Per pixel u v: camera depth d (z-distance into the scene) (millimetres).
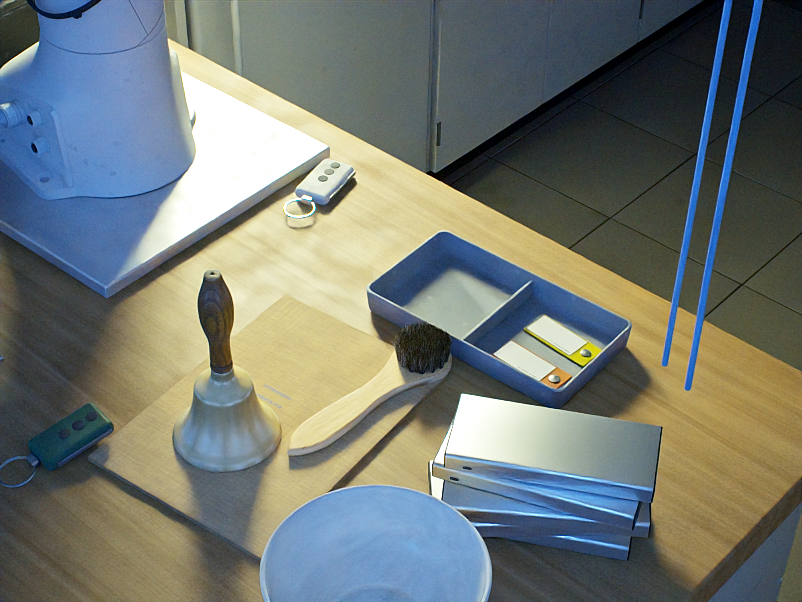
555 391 1170
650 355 1240
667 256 2879
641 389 1208
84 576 1053
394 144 2734
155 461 1133
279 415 1173
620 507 1031
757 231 2944
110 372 1213
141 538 1081
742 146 3169
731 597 1207
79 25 1275
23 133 1408
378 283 1273
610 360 1227
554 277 1316
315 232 1359
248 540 1075
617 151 3147
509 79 2945
